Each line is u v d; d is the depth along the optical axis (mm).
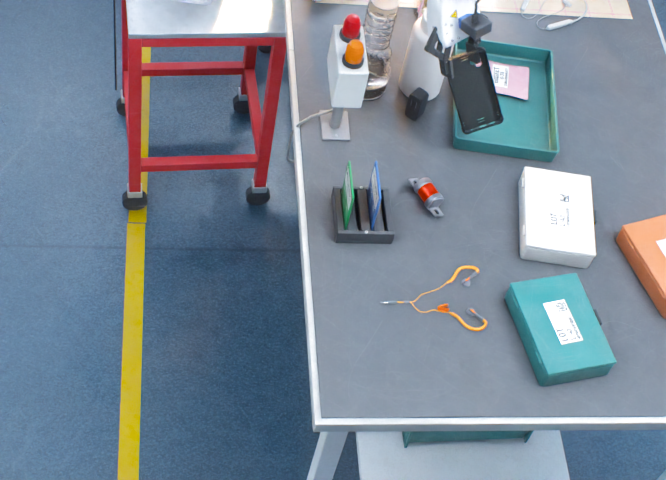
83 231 3183
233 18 2764
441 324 2153
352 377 2060
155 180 3321
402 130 2425
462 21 2117
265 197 3293
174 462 2823
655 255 2257
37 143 3340
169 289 3112
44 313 3015
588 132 2497
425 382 2075
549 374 2063
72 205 3229
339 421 2009
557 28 2679
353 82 2204
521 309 2138
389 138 2406
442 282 2209
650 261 2247
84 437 2828
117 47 3606
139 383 2934
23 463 2767
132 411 2886
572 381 2119
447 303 2182
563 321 2134
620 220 2363
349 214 2176
